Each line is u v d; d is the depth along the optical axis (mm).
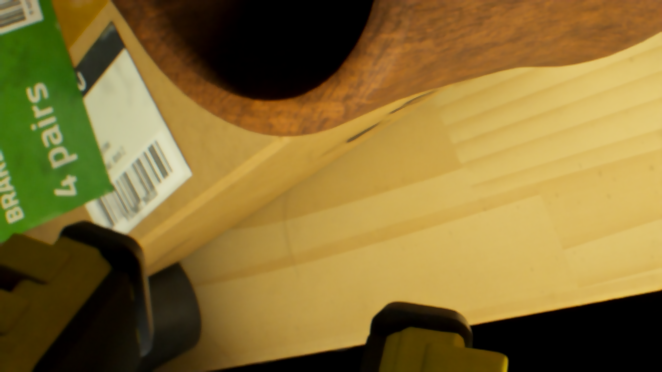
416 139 515
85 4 418
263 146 381
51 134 431
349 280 581
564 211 476
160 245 500
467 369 161
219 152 398
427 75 272
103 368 168
